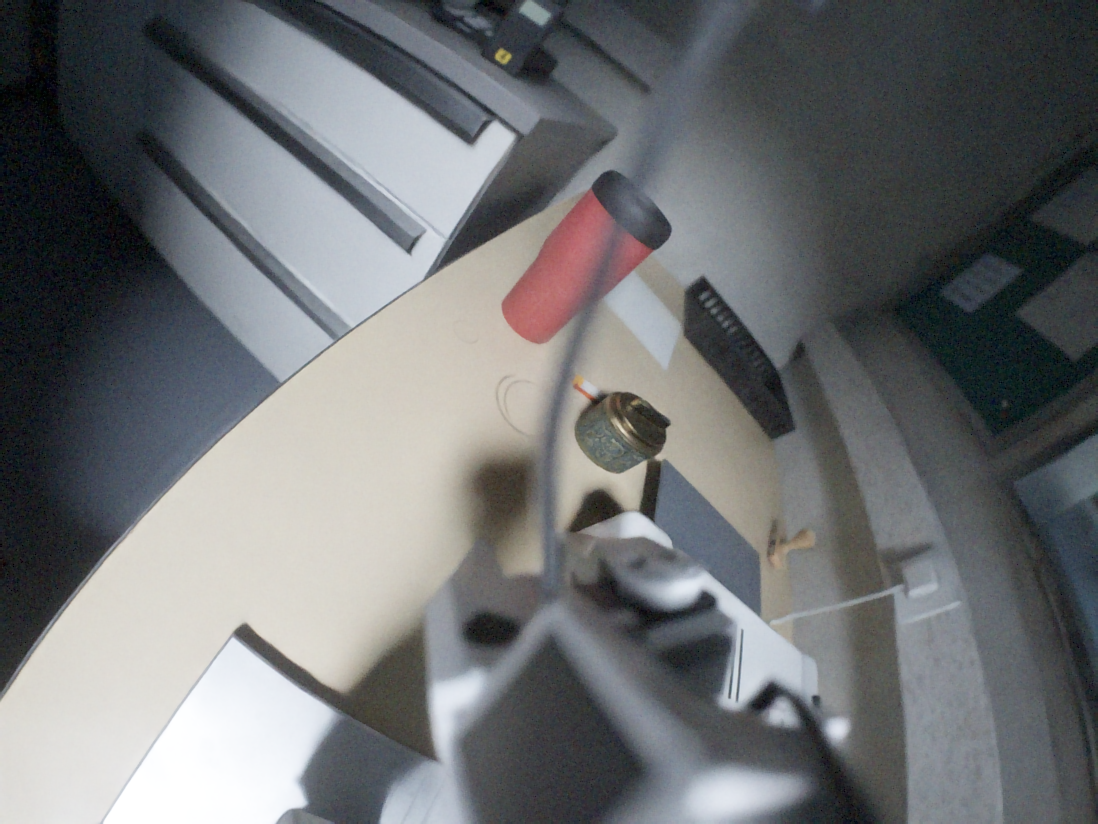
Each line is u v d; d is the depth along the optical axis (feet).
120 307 2.160
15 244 1.428
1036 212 1.094
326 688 0.495
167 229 2.071
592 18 1.803
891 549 1.243
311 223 1.654
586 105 2.187
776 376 2.976
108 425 1.840
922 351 1.714
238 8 0.938
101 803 0.165
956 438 1.304
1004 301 1.247
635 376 1.637
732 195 2.401
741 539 1.339
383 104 1.186
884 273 2.218
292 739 0.395
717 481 1.671
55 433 1.506
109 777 0.198
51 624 0.249
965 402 1.295
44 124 1.673
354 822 0.366
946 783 0.463
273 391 0.688
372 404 0.823
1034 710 0.396
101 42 1.034
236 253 1.968
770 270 2.625
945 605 0.867
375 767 0.439
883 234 2.059
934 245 1.890
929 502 1.191
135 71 1.207
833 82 1.598
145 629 0.357
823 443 2.163
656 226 0.911
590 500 1.100
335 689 0.503
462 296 1.193
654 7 1.721
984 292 1.406
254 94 1.228
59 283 1.757
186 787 0.256
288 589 0.542
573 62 2.152
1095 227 0.645
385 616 0.624
